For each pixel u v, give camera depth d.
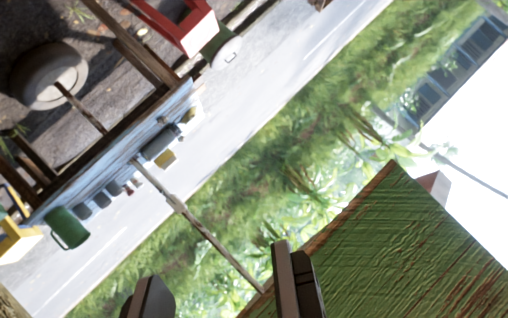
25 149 2.177
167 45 2.835
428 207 0.302
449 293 0.293
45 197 1.674
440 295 0.292
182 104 1.900
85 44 2.125
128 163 2.011
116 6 2.081
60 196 1.634
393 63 12.249
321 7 3.113
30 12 1.672
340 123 12.569
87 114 1.982
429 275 0.294
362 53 11.569
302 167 11.293
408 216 0.300
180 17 2.666
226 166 9.192
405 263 0.294
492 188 12.991
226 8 3.115
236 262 1.920
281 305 0.116
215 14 3.046
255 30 3.812
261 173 11.103
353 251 0.293
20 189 1.659
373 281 0.291
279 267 0.128
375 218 0.298
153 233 8.873
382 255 0.294
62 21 1.860
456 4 12.711
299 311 0.117
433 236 0.299
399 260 0.294
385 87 13.029
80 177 1.641
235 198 11.363
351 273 0.291
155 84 2.277
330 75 9.744
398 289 0.291
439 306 0.291
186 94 1.837
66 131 2.679
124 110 3.015
